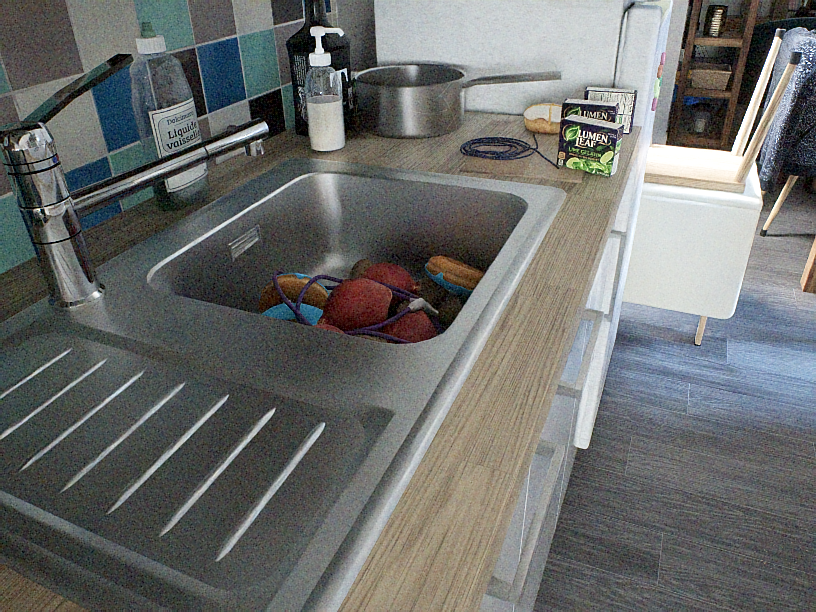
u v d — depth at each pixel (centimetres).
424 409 46.5
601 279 112.1
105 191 60.3
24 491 41.3
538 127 107.0
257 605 33.1
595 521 145.2
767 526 141.8
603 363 143.6
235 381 51.0
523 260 66.4
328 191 94.4
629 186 120.1
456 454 42.8
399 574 34.8
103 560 35.7
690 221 184.9
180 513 39.2
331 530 37.3
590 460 162.0
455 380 49.2
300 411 47.7
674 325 215.0
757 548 136.8
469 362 51.2
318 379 50.0
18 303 62.5
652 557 136.1
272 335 55.7
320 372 50.8
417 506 39.0
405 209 91.2
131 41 78.7
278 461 43.2
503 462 42.0
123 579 34.6
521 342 54.1
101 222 80.0
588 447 166.0
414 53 124.1
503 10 113.2
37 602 33.7
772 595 126.8
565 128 88.8
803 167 247.4
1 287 65.6
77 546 36.6
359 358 52.3
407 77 120.1
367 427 45.7
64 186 56.3
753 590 128.0
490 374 50.3
